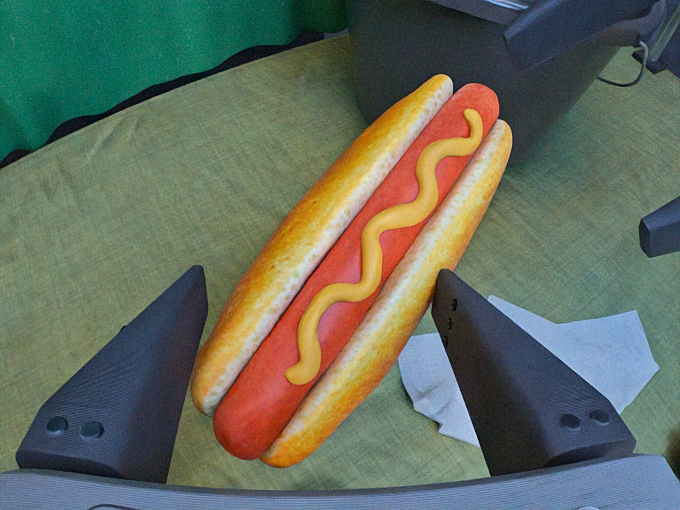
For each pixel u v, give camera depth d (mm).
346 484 323
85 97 489
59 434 64
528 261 445
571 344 396
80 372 80
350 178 140
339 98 554
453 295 126
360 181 139
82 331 368
